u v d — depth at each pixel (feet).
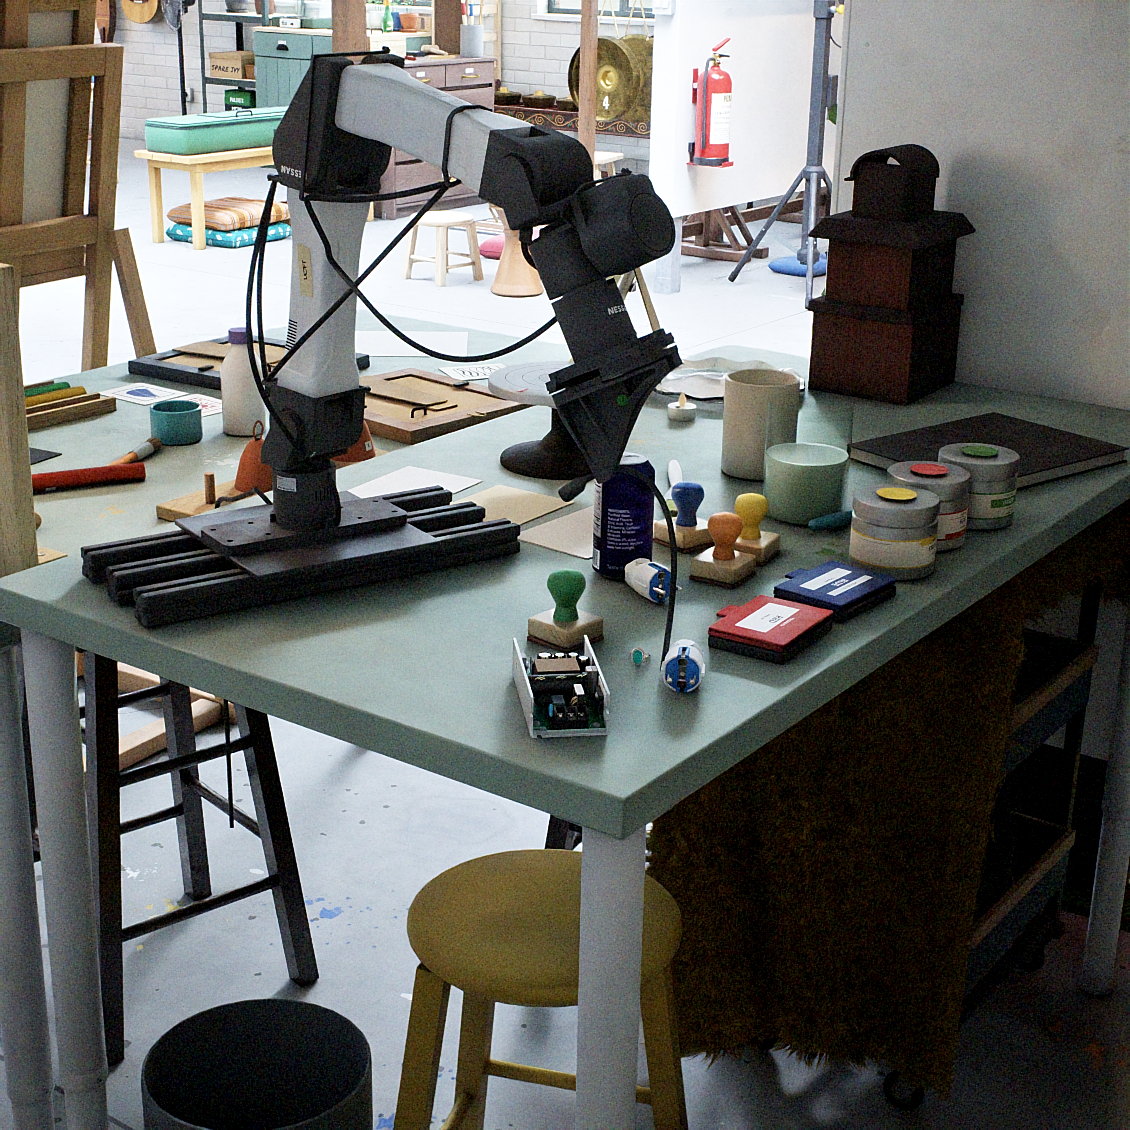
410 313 23.836
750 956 7.748
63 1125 7.667
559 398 4.894
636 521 5.760
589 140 25.188
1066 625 8.646
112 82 10.363
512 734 4.720
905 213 7.949
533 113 33.788
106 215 10.684
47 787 5.923
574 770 4.525
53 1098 7.841
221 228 28.192
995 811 8.091
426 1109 6.341
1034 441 7.336
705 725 4.796
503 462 7.049
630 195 4.632
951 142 8.352
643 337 4.818
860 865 7.349
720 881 7.595
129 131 42.220
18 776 6.100
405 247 26.006
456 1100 7.245
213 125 27.885
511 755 4.600
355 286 5.287
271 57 36.633
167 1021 8.406
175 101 41.071
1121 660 8.250
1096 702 8.659
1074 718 8.411
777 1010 7.719
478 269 26.088
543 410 7.894
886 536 5.840
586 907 4.632
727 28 25.036
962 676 6.909
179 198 33.300
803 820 7.395
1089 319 8.187
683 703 4.930
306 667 5.118
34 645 5.756
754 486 6.872
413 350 9.598
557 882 6.631
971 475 6.346
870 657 5.419
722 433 7.023
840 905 7.442
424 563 5.859
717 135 24.467
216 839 10.081
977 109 8.238
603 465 4.968
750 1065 8.166
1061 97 7.998
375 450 7.588
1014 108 8.136
